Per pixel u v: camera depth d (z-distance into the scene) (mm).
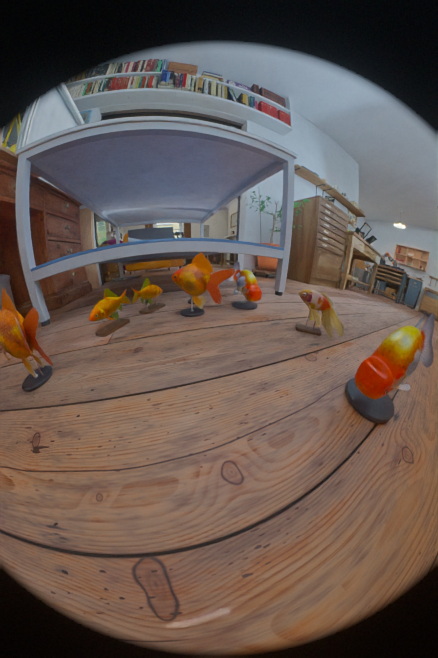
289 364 236
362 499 63
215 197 911
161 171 493
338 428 132
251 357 252
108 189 534
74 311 523
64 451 94
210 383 200
